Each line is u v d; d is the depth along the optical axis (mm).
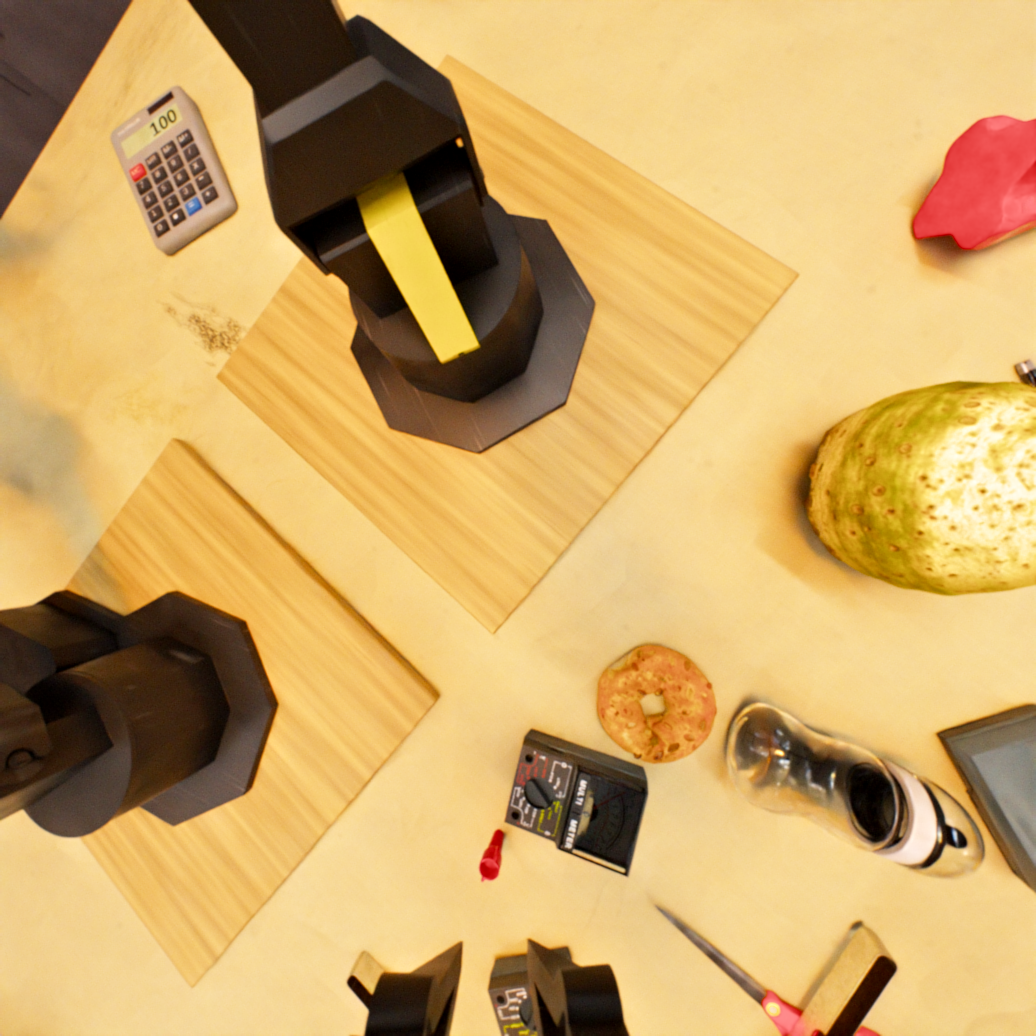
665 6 326
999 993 261
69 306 428
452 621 338
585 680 316
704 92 318
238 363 370
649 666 282
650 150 324
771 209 306
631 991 302
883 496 198
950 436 183
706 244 299
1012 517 170
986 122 239
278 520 372
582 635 318
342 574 358
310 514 366
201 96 408
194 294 400
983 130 240
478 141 336
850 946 269
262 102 146
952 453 180
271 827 345
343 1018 342
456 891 329
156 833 366
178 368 399
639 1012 300
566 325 307
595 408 309
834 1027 265
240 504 366
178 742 305
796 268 301
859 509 211
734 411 305
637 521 314
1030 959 259
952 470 179
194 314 397
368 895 342
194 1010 368
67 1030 392
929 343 284
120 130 400
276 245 385
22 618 354
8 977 407
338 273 209
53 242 436
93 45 948
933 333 283
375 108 149
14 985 406
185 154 385
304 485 368
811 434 295
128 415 408
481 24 354
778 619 294
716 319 296
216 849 354
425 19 364
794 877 285
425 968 155
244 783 342
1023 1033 258
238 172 396
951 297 282
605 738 312
